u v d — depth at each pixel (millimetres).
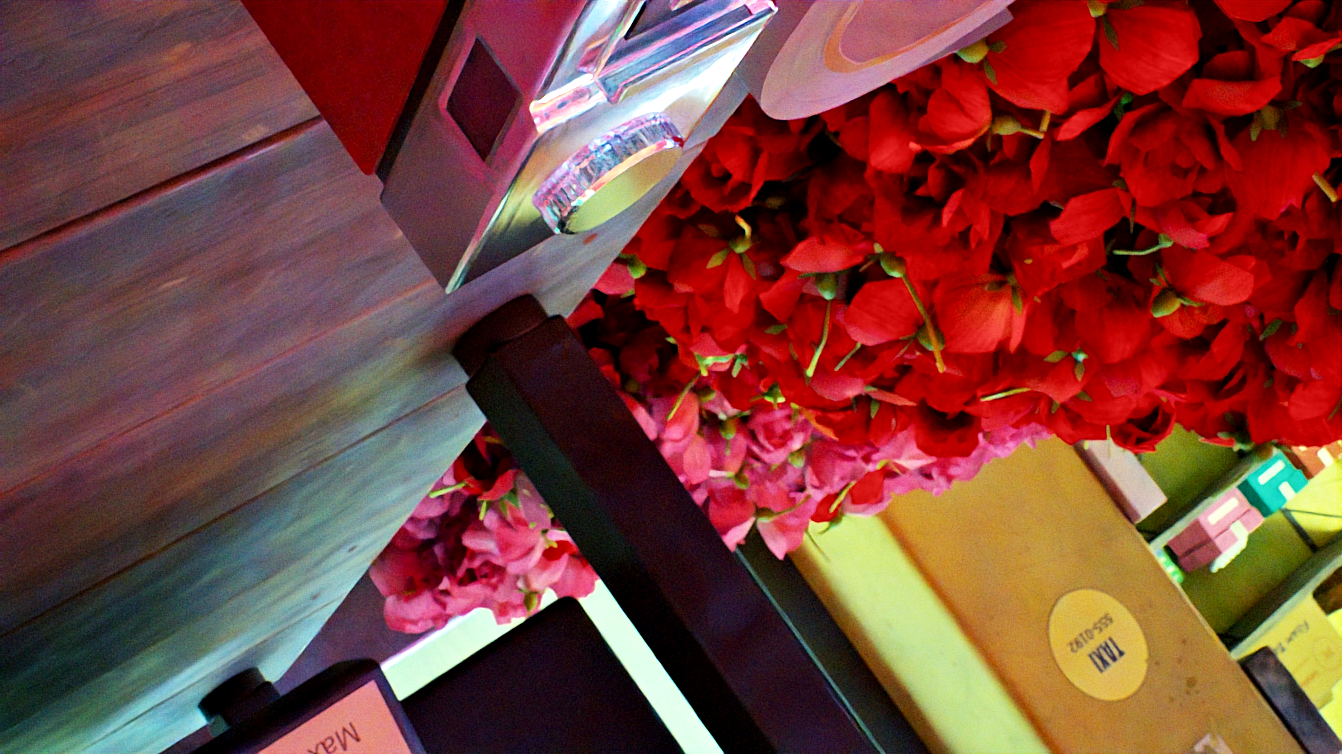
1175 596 1771
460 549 924
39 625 521
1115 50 503
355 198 382
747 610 527
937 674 1713
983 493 1733
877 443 788
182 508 510
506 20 172
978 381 697
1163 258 572
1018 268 594
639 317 879
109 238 322
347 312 447
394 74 194
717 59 193
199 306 380
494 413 543
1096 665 1702
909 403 766
